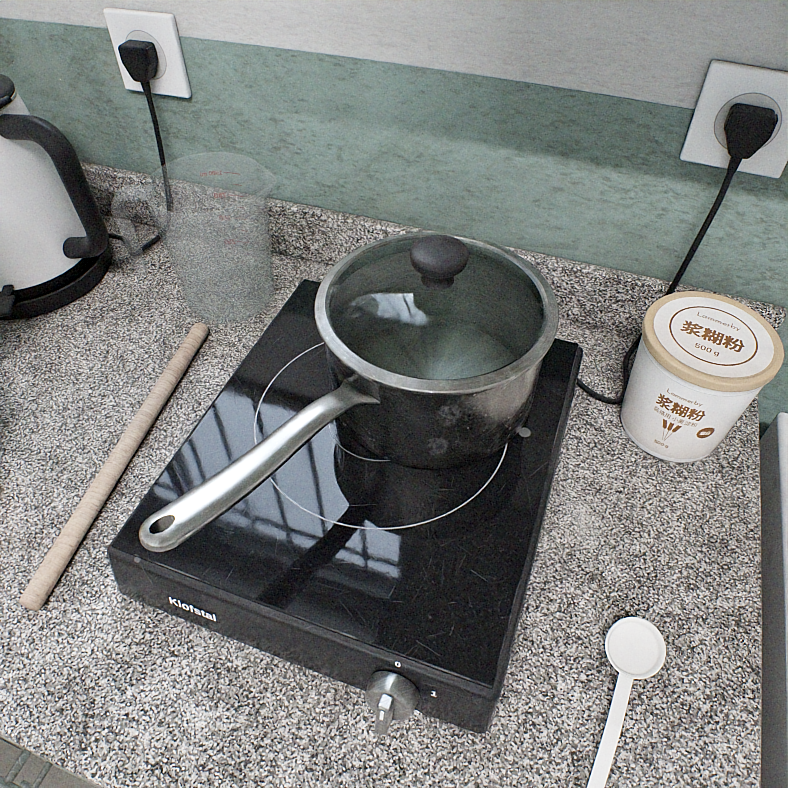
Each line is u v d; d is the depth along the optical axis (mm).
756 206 552
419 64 570
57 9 655
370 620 407
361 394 438
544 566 502
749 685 439
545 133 573
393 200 683
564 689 439
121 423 600
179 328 689
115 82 696
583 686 440
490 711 390
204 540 446
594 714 428
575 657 454
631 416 571
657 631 444
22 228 649
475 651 394
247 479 374
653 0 471
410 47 561
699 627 468
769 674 494
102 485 534
